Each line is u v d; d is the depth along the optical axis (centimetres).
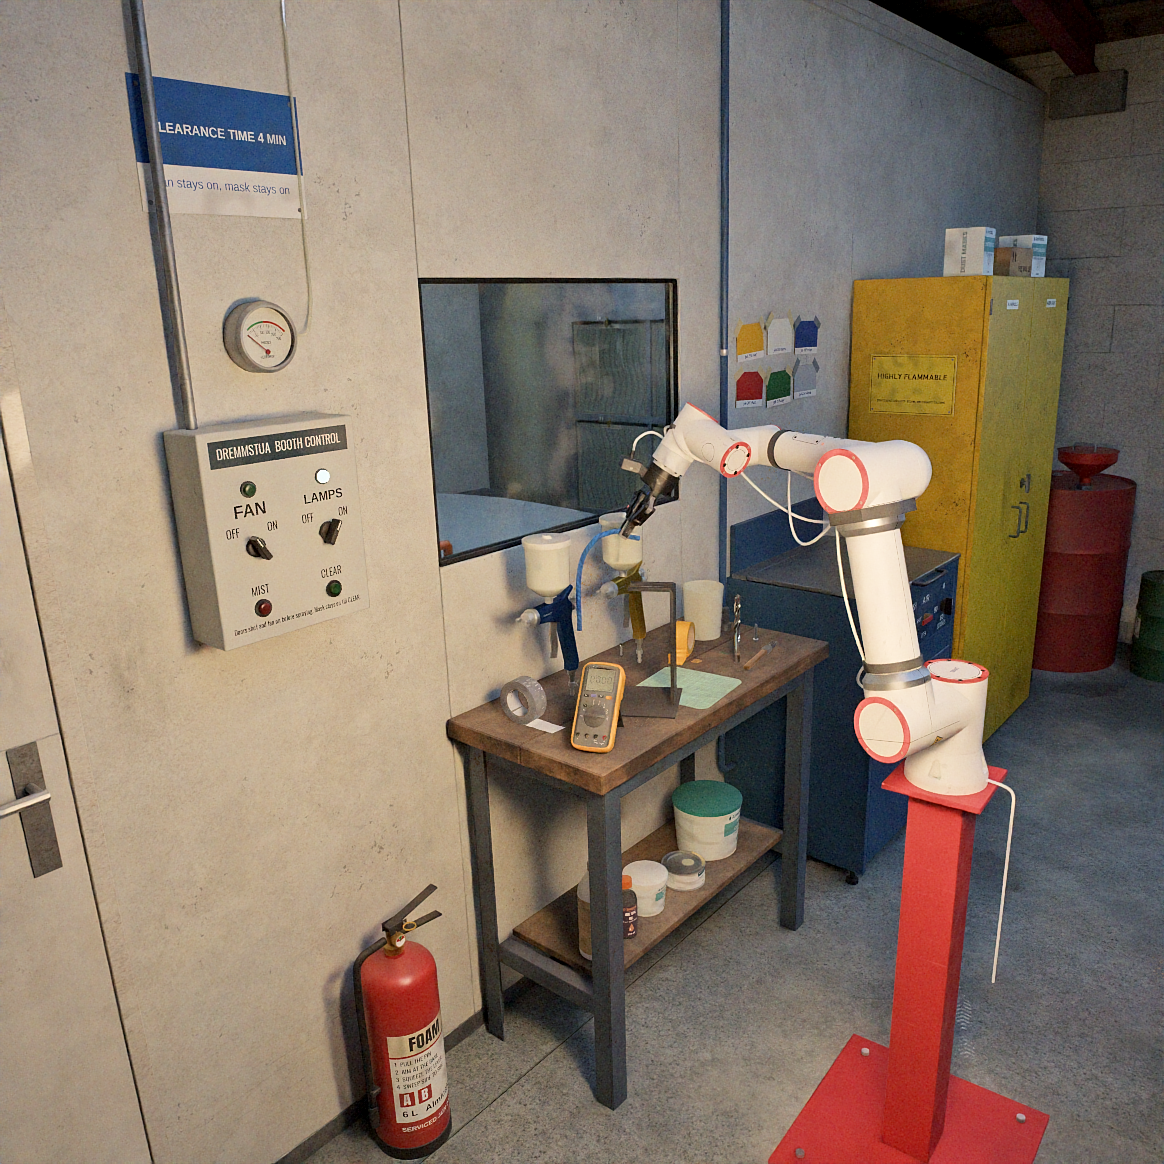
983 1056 225.6
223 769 174.6
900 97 338.9
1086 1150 198.6
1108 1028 232.4
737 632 240.1
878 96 326.2
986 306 304.5
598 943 203.9
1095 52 440.0
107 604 153.8
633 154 234.2
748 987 252.4
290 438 162.1
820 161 303.0
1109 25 433.7
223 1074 184.6
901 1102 196.1
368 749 200.0
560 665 243.5
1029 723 403.1
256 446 157.5
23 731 144.8
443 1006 230.0
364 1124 212.4
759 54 268.4
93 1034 160.7
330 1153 205.0
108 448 150.0
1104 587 444.7
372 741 200.5
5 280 135.1
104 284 145.6
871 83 321.0
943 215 383.5
